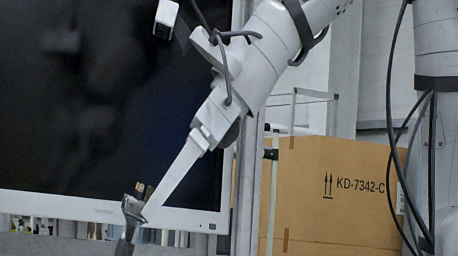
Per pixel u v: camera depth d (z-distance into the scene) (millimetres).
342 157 7076
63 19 1758
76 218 1761
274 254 7321
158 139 1825
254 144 1857
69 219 1758
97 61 1781
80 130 1767
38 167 1735
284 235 7246
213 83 1622
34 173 1732
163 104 1831
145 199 1614
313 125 12521
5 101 1714
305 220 7066
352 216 7101
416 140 7154
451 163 1872
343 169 7077
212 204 1867
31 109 1732
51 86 1747
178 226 1839
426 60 1841
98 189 1778
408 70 12086
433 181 1825
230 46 1624
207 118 1570
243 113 1622
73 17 1765
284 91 10078
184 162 1588
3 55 1714
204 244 1967
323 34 1679
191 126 1664
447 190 1883
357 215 7118
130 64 1806
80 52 1769
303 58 1652
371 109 12571
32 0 1736
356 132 12769
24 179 1725
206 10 1868
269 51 1609
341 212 7065
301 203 7116
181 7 1848
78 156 1764
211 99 1572
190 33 1624
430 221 1836
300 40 1628
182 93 1846
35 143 1734
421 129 1865
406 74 12109
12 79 1719
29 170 1729
